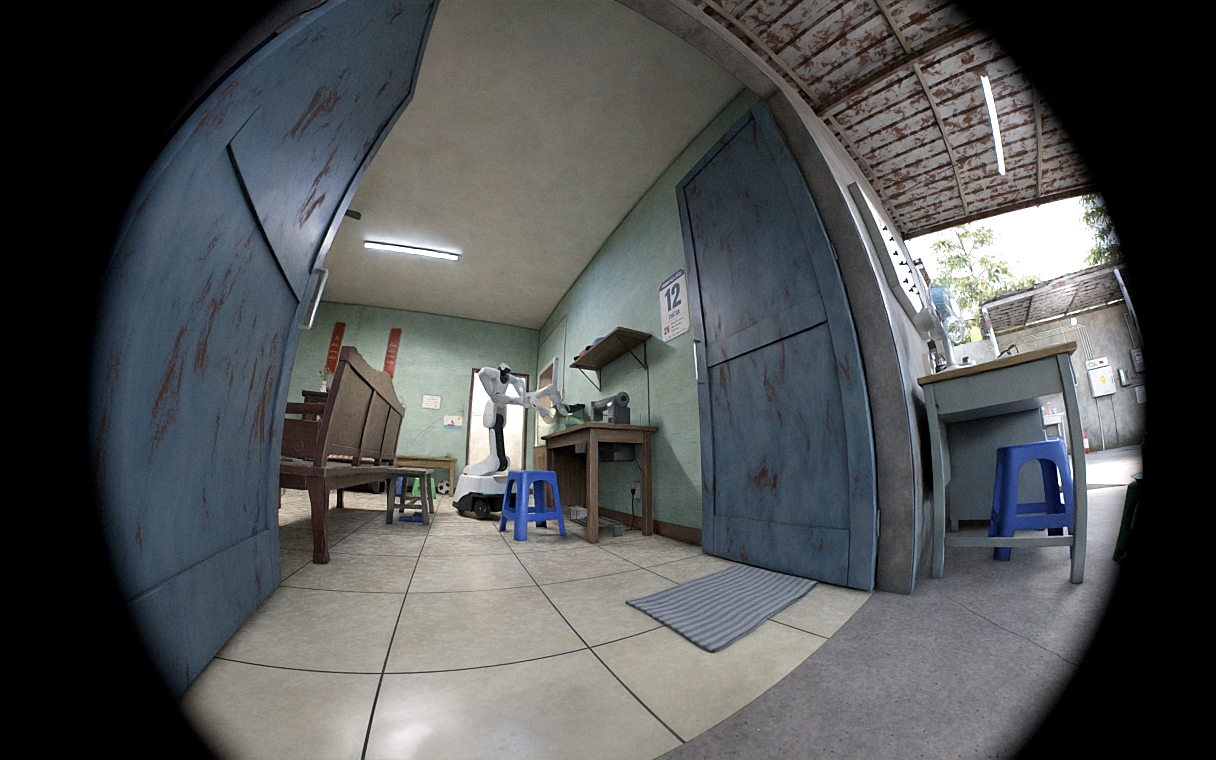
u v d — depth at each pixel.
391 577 0.974
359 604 0.703
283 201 0.459
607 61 1.342
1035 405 0.682
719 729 0.366
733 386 1.471
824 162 0.986
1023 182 1.171
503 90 1.489
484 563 1.322
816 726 0.319
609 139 1.993
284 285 0.625
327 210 0.764
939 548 0.722
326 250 0.862
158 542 0.182
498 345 5.225
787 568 1.071
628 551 1.641
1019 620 0.315
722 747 0.323
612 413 2.219
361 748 0.237
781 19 0.983
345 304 3.972
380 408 1.862
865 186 1.767
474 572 1.184
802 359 1.128
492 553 1.502
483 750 0.308
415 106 1.449
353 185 0.895
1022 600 0.369
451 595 0.917
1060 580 0.330
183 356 0.262
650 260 2.436
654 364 2.286
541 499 2.317
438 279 3.789
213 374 0.363
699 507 1.747
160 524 0.195
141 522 0.153
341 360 1.099
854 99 1.410
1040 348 0.479
